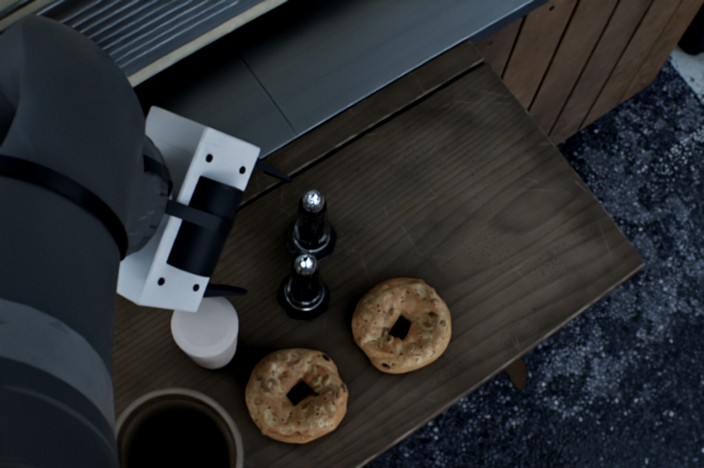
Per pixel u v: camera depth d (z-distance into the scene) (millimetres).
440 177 985
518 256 961
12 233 420
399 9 1051
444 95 1017
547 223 975
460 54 1035
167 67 950
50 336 396
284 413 872
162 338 916
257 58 1022
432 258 956
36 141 455
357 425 898
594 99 1675
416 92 1016
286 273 944
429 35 1041
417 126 1003
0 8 710
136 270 681
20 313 393
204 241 685
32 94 472
